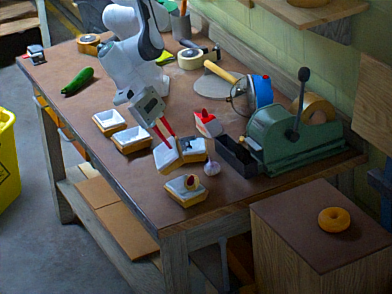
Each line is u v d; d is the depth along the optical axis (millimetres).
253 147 3241
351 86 3340
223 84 3852
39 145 5226
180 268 3148
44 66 4161
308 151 3296
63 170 4437
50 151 4374
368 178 2948
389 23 3032
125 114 3716
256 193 3152
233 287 3107
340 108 3446
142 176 3305
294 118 3235
